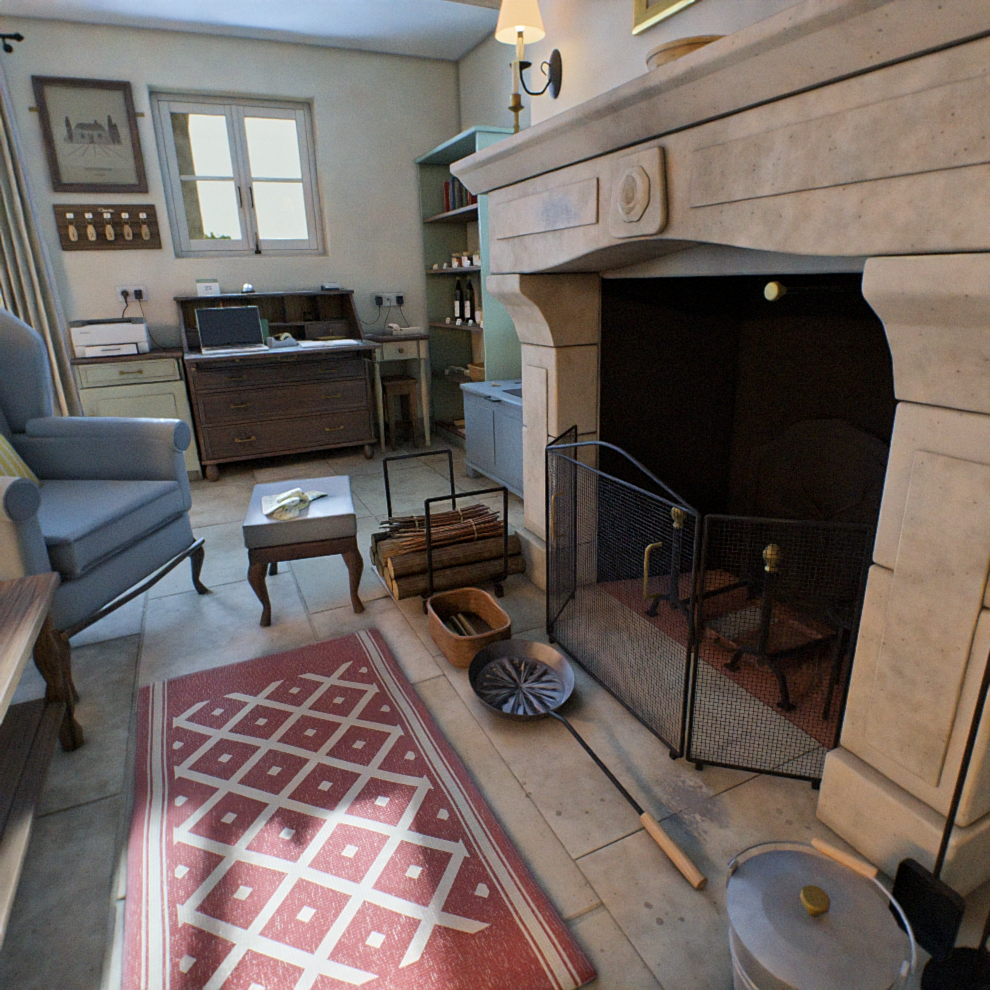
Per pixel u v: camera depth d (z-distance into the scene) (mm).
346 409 3901
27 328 2109
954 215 808
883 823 1129
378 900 1134
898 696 1097
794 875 912
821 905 835
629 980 994
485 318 3579
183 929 1082
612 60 1764
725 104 1083
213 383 3538
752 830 1253
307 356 3713
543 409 2095
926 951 963
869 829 1158
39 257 3383
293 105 3876
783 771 1401
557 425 2060
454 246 4355
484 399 3287
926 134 815
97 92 3350
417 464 3922
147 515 1962
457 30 3590
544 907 1107
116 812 1349
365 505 3222
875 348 1700
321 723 1606
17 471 2002
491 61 3701
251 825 1302
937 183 820
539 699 1657
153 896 1143
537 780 1402
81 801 1380
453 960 1025
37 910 1130
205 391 3534
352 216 4083
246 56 3605
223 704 1690
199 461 3710
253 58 3622
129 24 3314
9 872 1042
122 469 2162
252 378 3619
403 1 3191
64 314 3523
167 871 1194
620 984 988
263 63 3650
